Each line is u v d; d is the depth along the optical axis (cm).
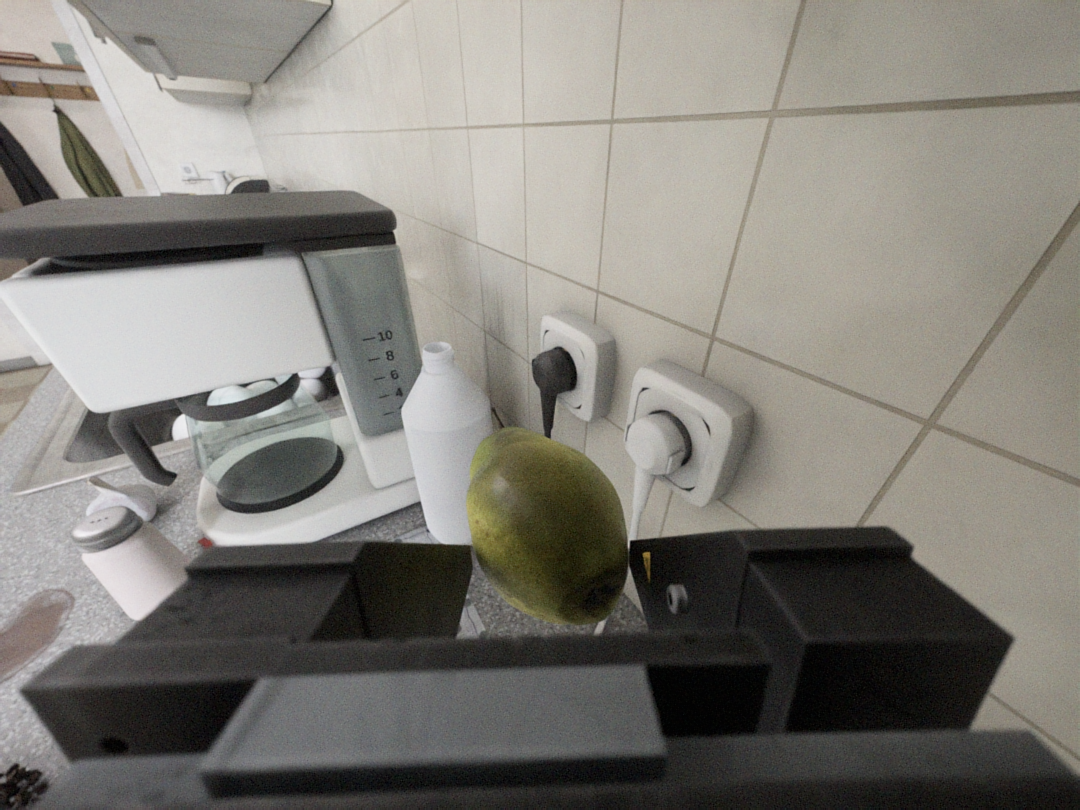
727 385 24.3
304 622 5.2
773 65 17.4
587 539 12.2
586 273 31.8
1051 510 14.7
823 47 15.9
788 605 5.3
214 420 37.3
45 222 25.1
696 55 19.9
